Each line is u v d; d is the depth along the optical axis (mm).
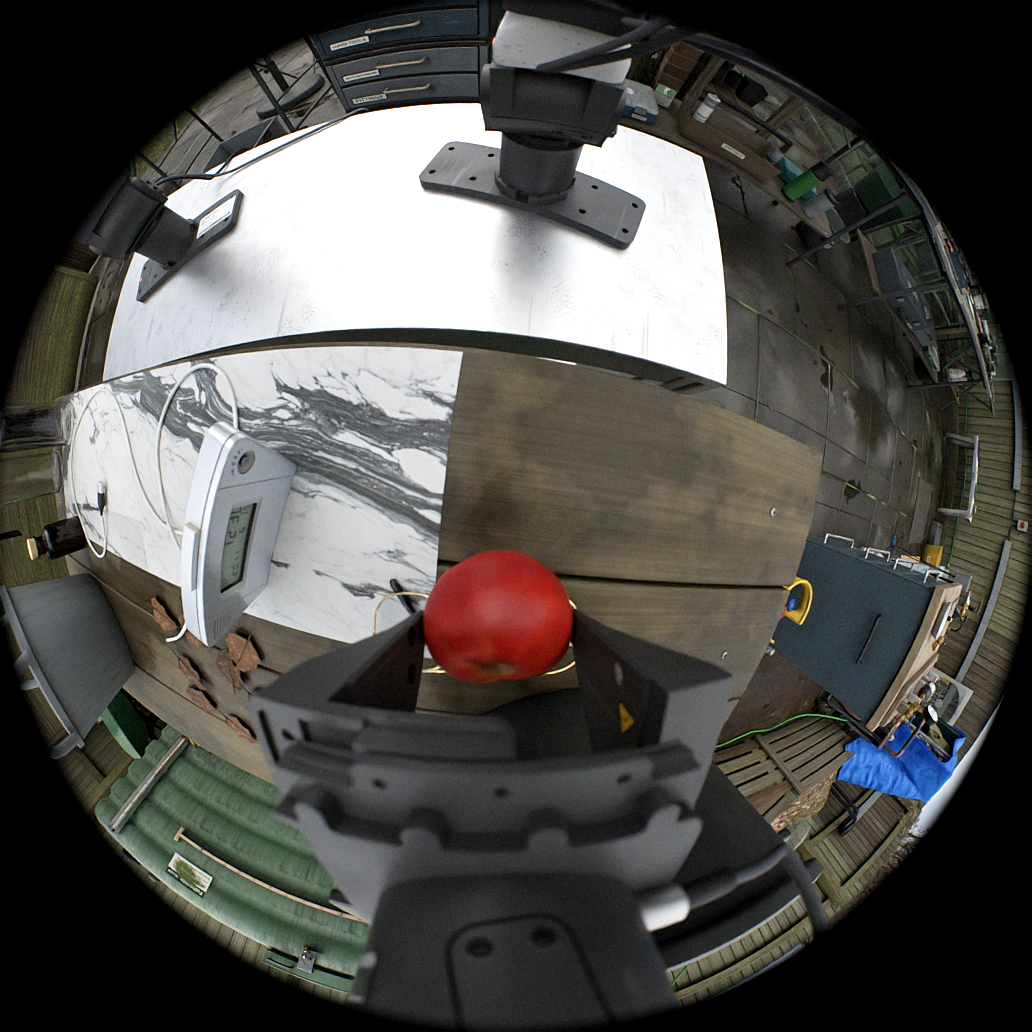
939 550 1120
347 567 186
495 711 211
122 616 182
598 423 177
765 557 207
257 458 124
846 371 950
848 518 1132
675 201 177
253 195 140
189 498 99
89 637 122
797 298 865
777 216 749
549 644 105
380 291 190
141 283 129
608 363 246
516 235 186
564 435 178
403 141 147
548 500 185
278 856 539
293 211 157
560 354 243
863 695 383
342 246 176
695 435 182
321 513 177
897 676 296
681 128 415
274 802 811
